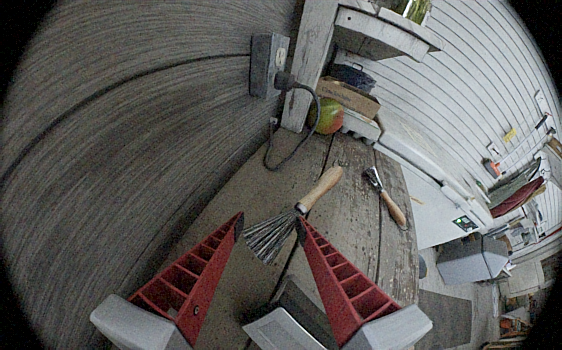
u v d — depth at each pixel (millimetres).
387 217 243
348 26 141
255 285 146
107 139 59
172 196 156
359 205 250
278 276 157
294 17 174
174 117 113
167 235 167
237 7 86
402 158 443
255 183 241
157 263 157
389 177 329
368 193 274
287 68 282
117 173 76
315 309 135
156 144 107
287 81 181
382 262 183
